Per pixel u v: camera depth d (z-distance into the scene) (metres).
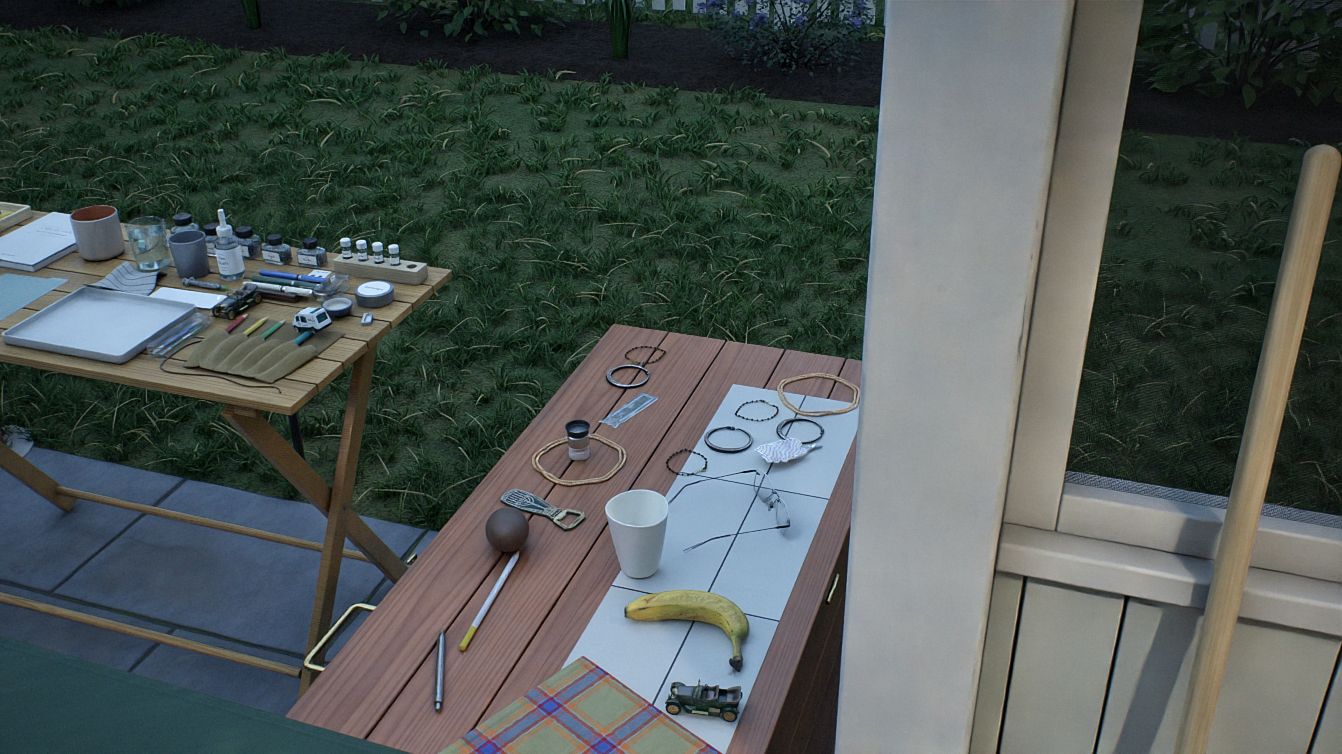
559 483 1.860
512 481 1.870
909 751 1.160
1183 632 1.077
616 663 1.525
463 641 1.551
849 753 1.185
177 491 2.879
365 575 2.604
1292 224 0.898
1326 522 1.026
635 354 2.212
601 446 1.952
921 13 0.850
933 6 0.845
